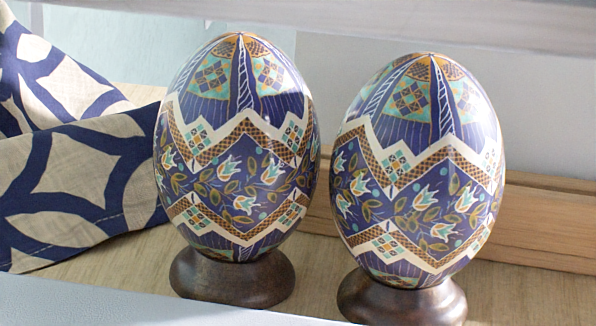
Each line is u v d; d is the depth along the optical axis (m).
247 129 0.409
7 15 0.594
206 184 0.416
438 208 0.400
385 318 0.429
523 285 0.465
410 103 0.398
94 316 0.389
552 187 0.476
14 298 0.397
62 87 0.594
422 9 0.229
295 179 0.421
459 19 0.228
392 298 0.430
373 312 0.431
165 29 1.550
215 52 0.417
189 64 0.422
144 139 0.513
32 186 0.488
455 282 0.450
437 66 0.404
